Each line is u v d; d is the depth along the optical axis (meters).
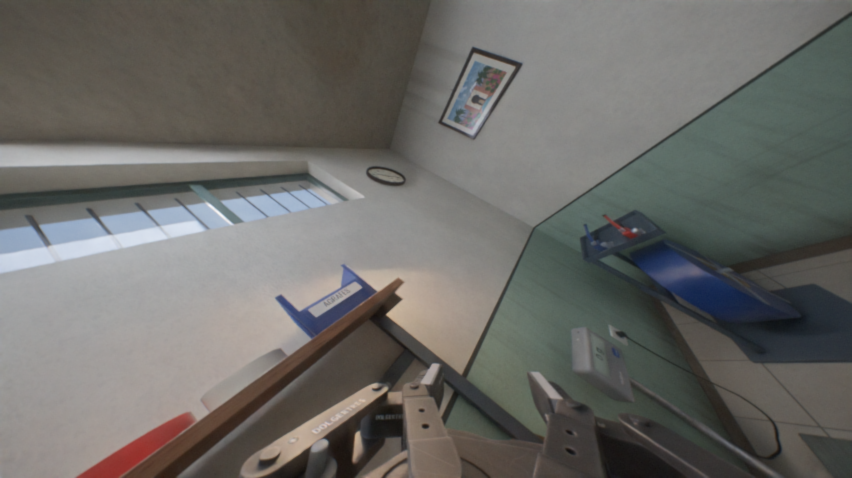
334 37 1.046
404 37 1.293
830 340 0.742
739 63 0.814
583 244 1.194
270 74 0.987
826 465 0.550
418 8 1.215
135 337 0.403
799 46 0.735
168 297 0.472
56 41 0.600
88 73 0.671
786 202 0.939
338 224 0.881
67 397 0.324
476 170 1.686
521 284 0.987
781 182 0.916
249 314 0.500
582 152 1.242
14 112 0.638
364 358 0.509
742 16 0.760
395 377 0.470
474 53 1.253
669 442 0.056
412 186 1.505
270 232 0.722
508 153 1.476
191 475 0.307
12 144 0.652
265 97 1.043
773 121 0.844
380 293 0.368
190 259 0.556
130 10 0.638
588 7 0.936
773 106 0.826
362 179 1.313
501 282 0.946
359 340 0.538
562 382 0.642
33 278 0.421
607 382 0.553
